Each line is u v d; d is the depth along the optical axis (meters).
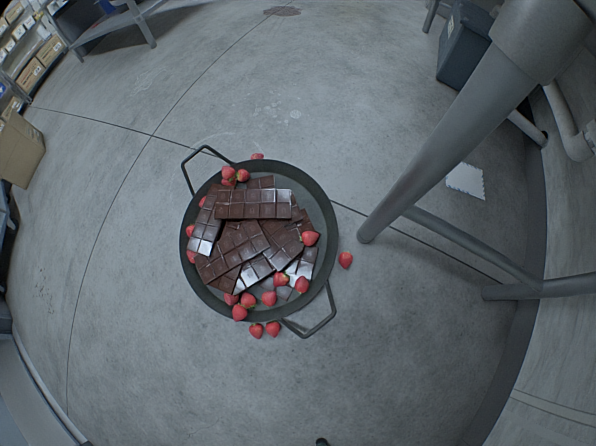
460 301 0.518
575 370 0.184
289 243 0.510
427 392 0.465
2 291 0.461
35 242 0.575
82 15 0.594
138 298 0.530
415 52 0.744
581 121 0.276
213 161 0.615
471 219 0.567
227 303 0.526
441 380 0.471
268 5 0.867
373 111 0.650
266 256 0.505
